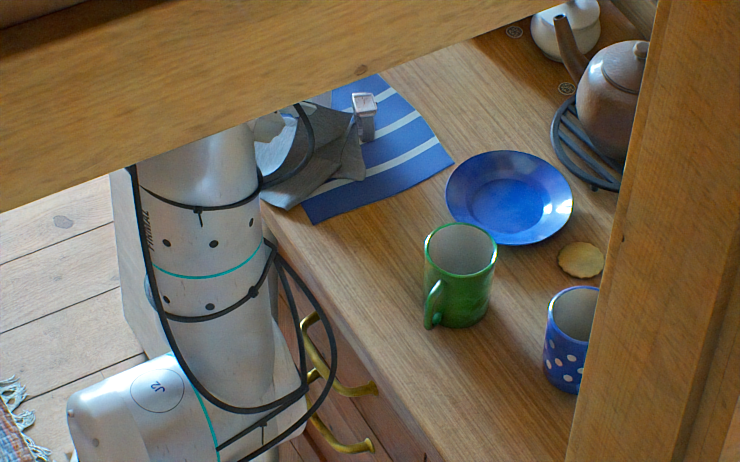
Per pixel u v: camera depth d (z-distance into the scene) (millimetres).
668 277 1136
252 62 703
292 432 1696
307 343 2204
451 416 1996
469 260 2089
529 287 2116
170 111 699
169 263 1558
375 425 2215
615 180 2205
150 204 1523
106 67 666
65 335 3182
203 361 1631
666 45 1042
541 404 2009
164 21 665
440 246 2067
